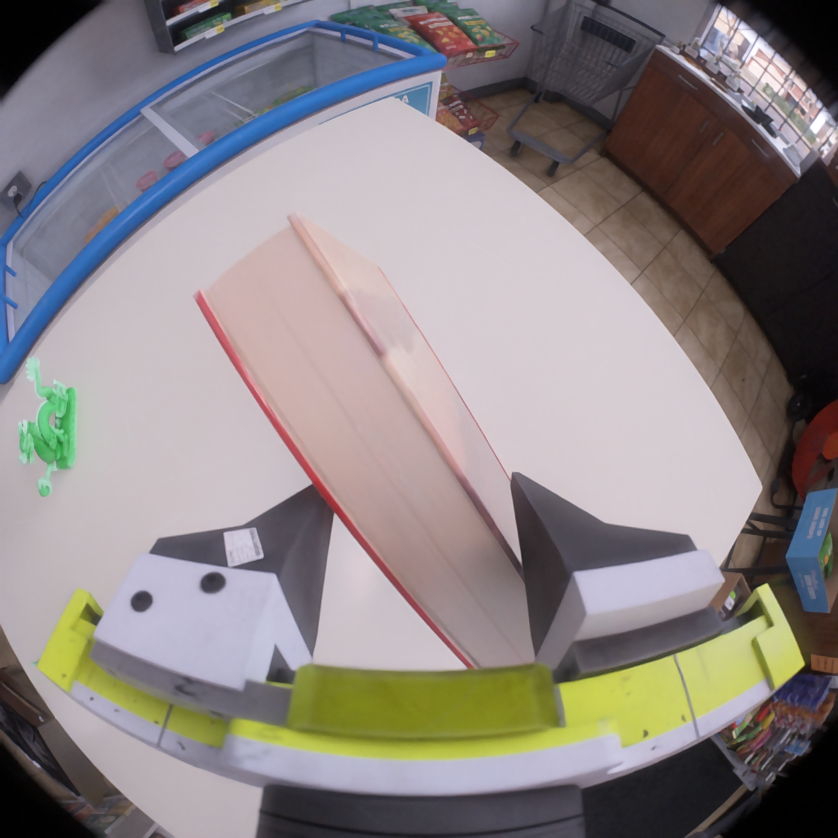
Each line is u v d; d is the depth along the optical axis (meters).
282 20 0.677
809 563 0.566
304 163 0.462
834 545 0.621
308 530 0.098
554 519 0.095
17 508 0.337
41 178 0.534
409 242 0.437
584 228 1.533
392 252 0.433
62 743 0.541
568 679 0.062
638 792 0.964
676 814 0.846
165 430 0.378
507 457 0.391
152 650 0.052
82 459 0.363
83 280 0.523
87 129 0.552
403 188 0.456
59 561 0.332
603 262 0.450
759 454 1.364
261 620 0.063
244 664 0.053
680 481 0.395
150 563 0.071
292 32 0.714
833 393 1.119
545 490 0.114
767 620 0.054
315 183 0.453
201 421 0.383
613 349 0.423
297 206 0.443
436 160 0.471
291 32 0.713
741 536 1.277
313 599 0.097
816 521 0.607
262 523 0.095
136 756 0.273
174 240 0.429
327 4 0.693
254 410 0.388
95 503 0.354
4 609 0.292
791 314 1.215
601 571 0.070
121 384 0.385
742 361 1.460
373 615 0.353
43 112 0.328
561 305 0.431
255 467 0.377
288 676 0.065
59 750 0.484
